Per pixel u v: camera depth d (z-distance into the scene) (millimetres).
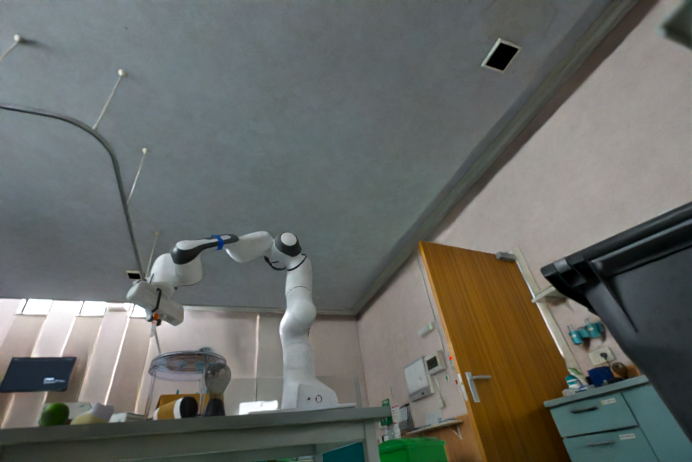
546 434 2181
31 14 1977
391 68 2463
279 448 1441
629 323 948
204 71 2345
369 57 2382
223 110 2599
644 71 2357
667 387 888
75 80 2306
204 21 2096
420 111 2786
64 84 2320
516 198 3284
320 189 3417
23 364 4503
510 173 3388
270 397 5332
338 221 3875
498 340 2499
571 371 2342
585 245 2611
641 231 907
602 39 2649
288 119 2721
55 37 2085
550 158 2980
